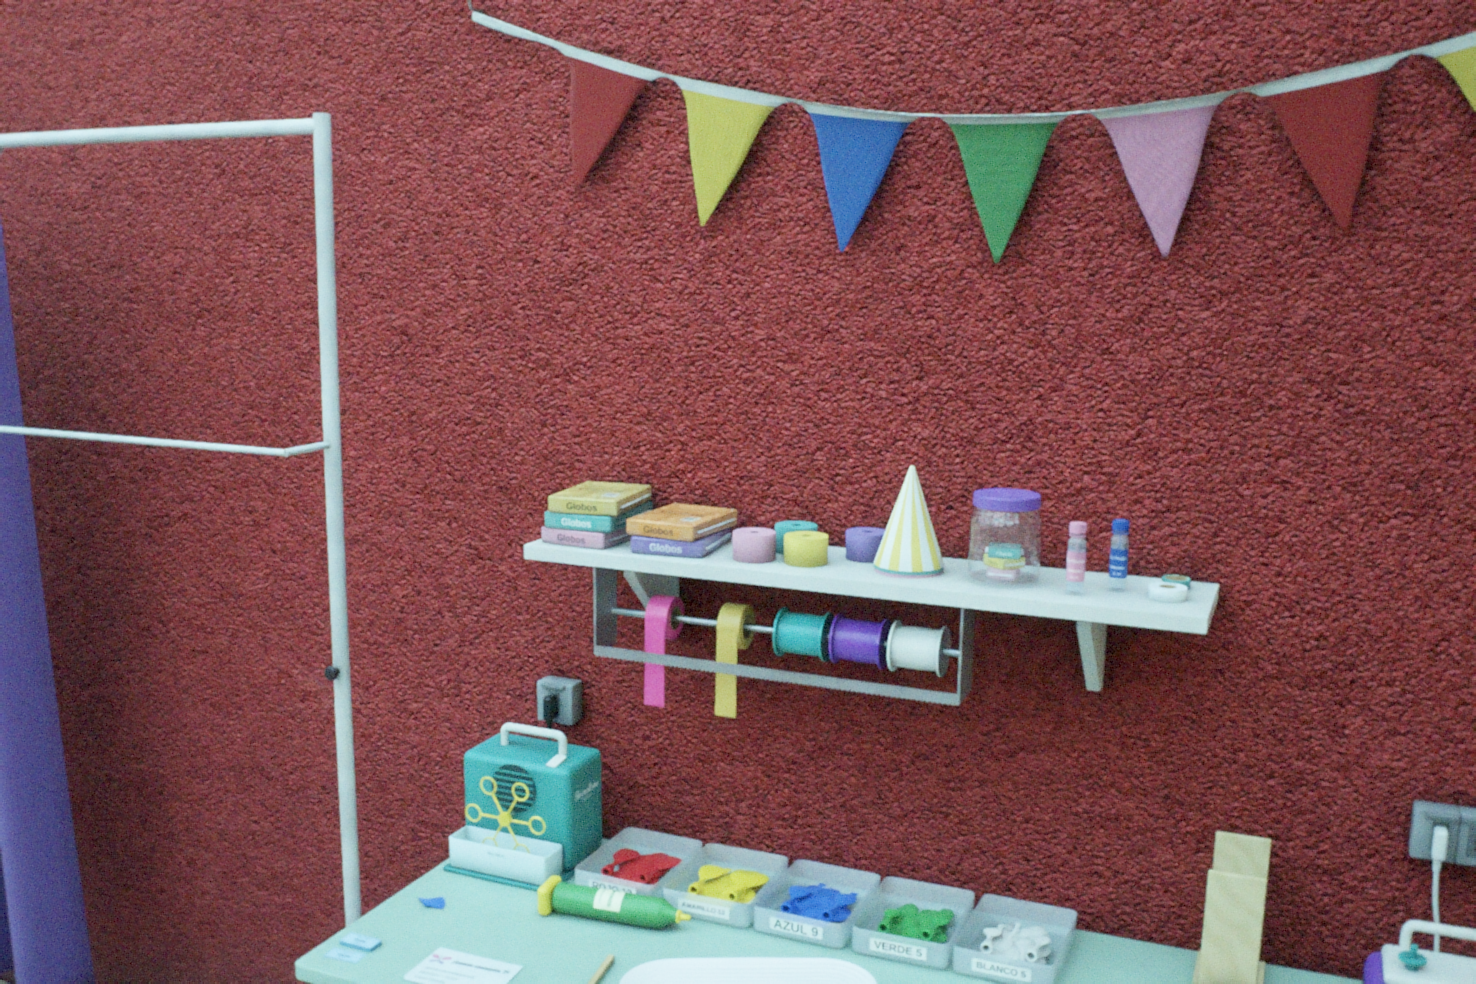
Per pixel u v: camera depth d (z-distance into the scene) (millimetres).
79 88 2861
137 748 3099
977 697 2298
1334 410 2011
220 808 3025
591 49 2386
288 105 2656
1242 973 1984
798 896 2298
